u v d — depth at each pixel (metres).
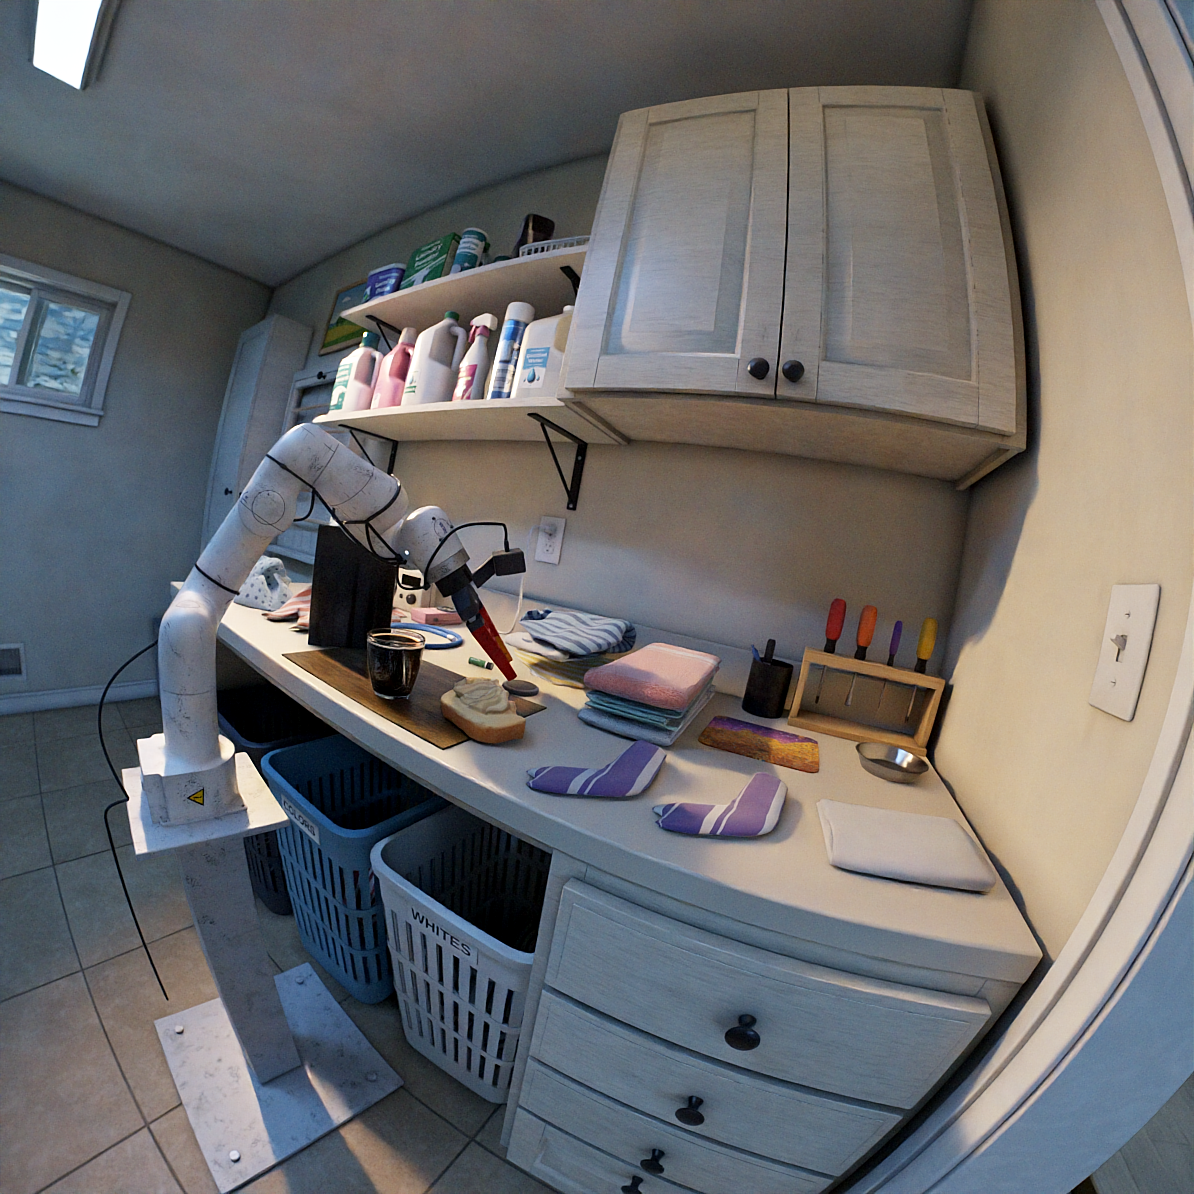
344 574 0.748
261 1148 0.362
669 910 0.353
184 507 1.913
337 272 1.674
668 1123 0.329
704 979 0.315
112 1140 0.247
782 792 0.476
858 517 0.836
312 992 0.755
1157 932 0.122
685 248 0.648
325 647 0.753
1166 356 0.184
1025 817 0.332
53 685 1.346
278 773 0.879
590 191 1.091
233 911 0.483
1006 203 0.415
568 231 1.124
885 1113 0.227
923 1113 0.230
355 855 0.712
